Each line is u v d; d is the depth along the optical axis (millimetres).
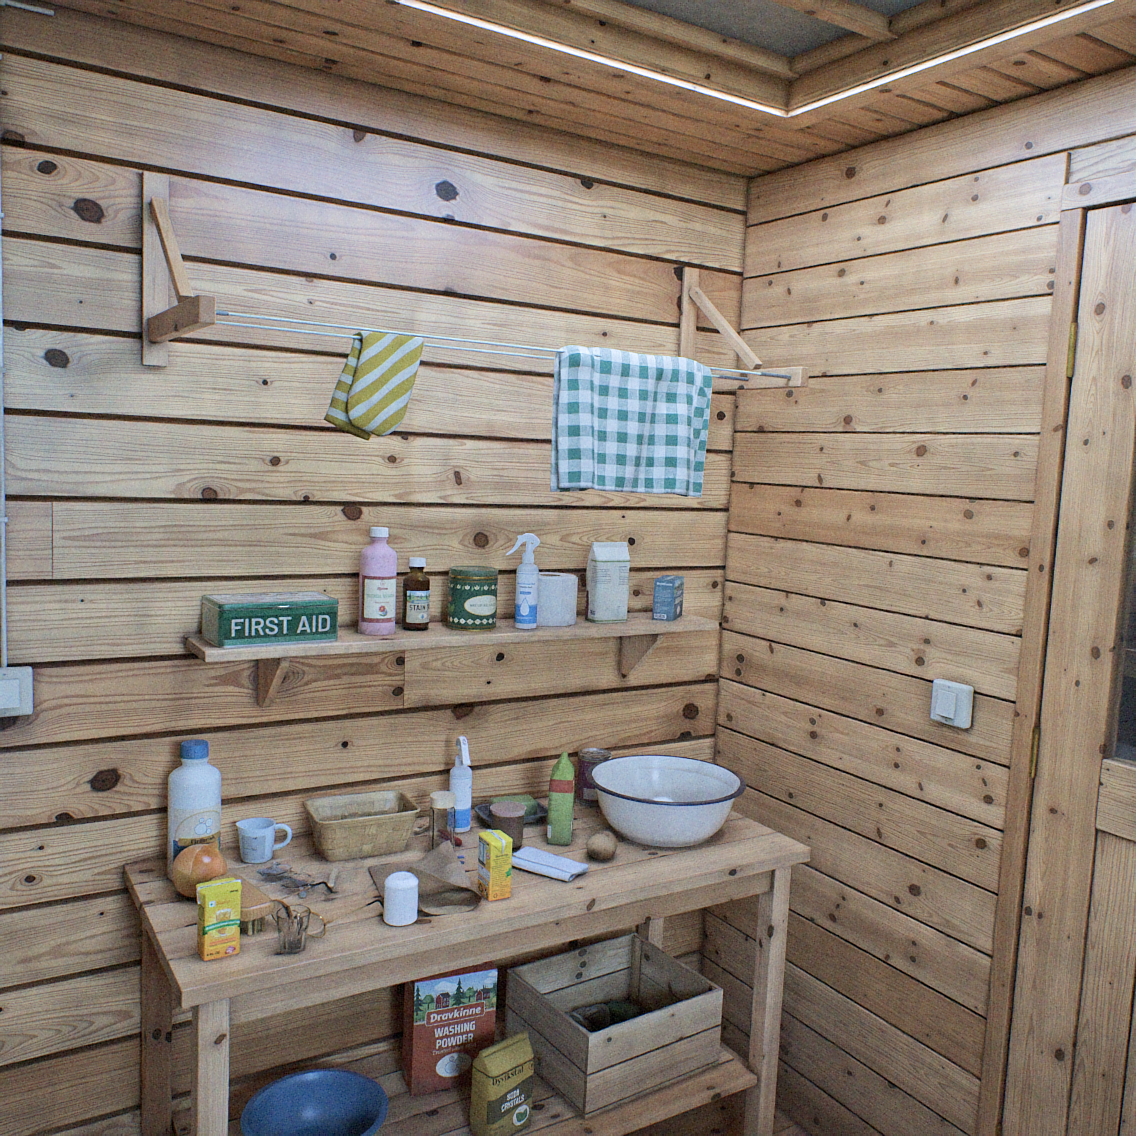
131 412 1778
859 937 2188
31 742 1751
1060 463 1785
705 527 2489
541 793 2320
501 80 1880
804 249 2290
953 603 1973
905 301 2057
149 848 1875
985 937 1925
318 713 2018
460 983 2021
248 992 1490
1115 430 1703
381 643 1891
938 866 2013
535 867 1890
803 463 2304
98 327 1736
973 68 1683
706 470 2471
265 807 1982
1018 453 1851
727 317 2453
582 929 1844
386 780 2119
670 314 2363
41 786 1767
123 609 1806
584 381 1809
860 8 1671
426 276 2037
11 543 1702
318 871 1860
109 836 1836
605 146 2222
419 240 2021
